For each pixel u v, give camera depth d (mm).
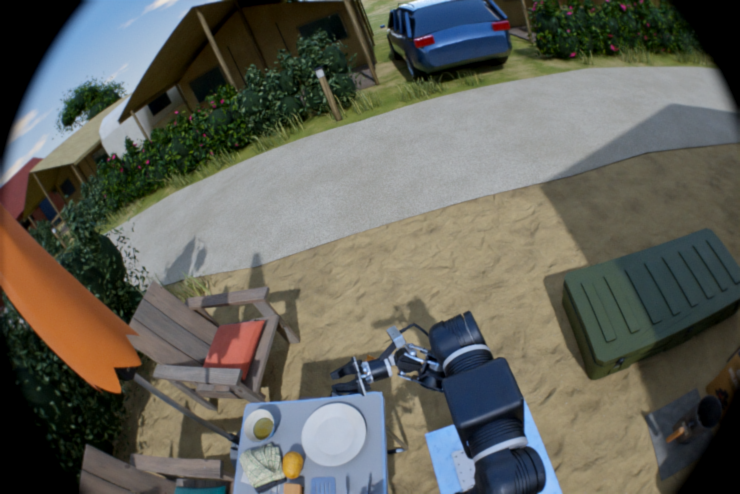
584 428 1320
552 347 1722
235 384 1545
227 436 1500
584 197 2456
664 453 992
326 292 2624
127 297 2443
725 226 1650
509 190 2813
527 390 1601
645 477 967
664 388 1237
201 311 2209
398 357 838
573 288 1667
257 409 1247
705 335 1279
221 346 1907
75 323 782
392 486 1447
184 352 1959
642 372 1369
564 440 1325
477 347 605
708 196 1910
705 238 1463
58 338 725
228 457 1782
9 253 568
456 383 538
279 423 1175
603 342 1382
